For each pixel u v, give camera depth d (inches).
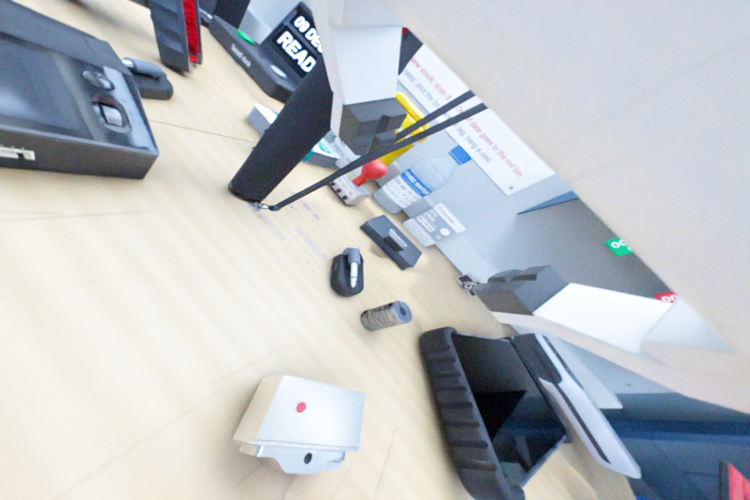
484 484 5.59
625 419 20.05
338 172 5.90
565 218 16.03
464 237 18.34
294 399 3.97
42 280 3.57
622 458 11.14
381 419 5.94
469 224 18.89
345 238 10.37
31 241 3.75
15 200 3.93
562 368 13.91
